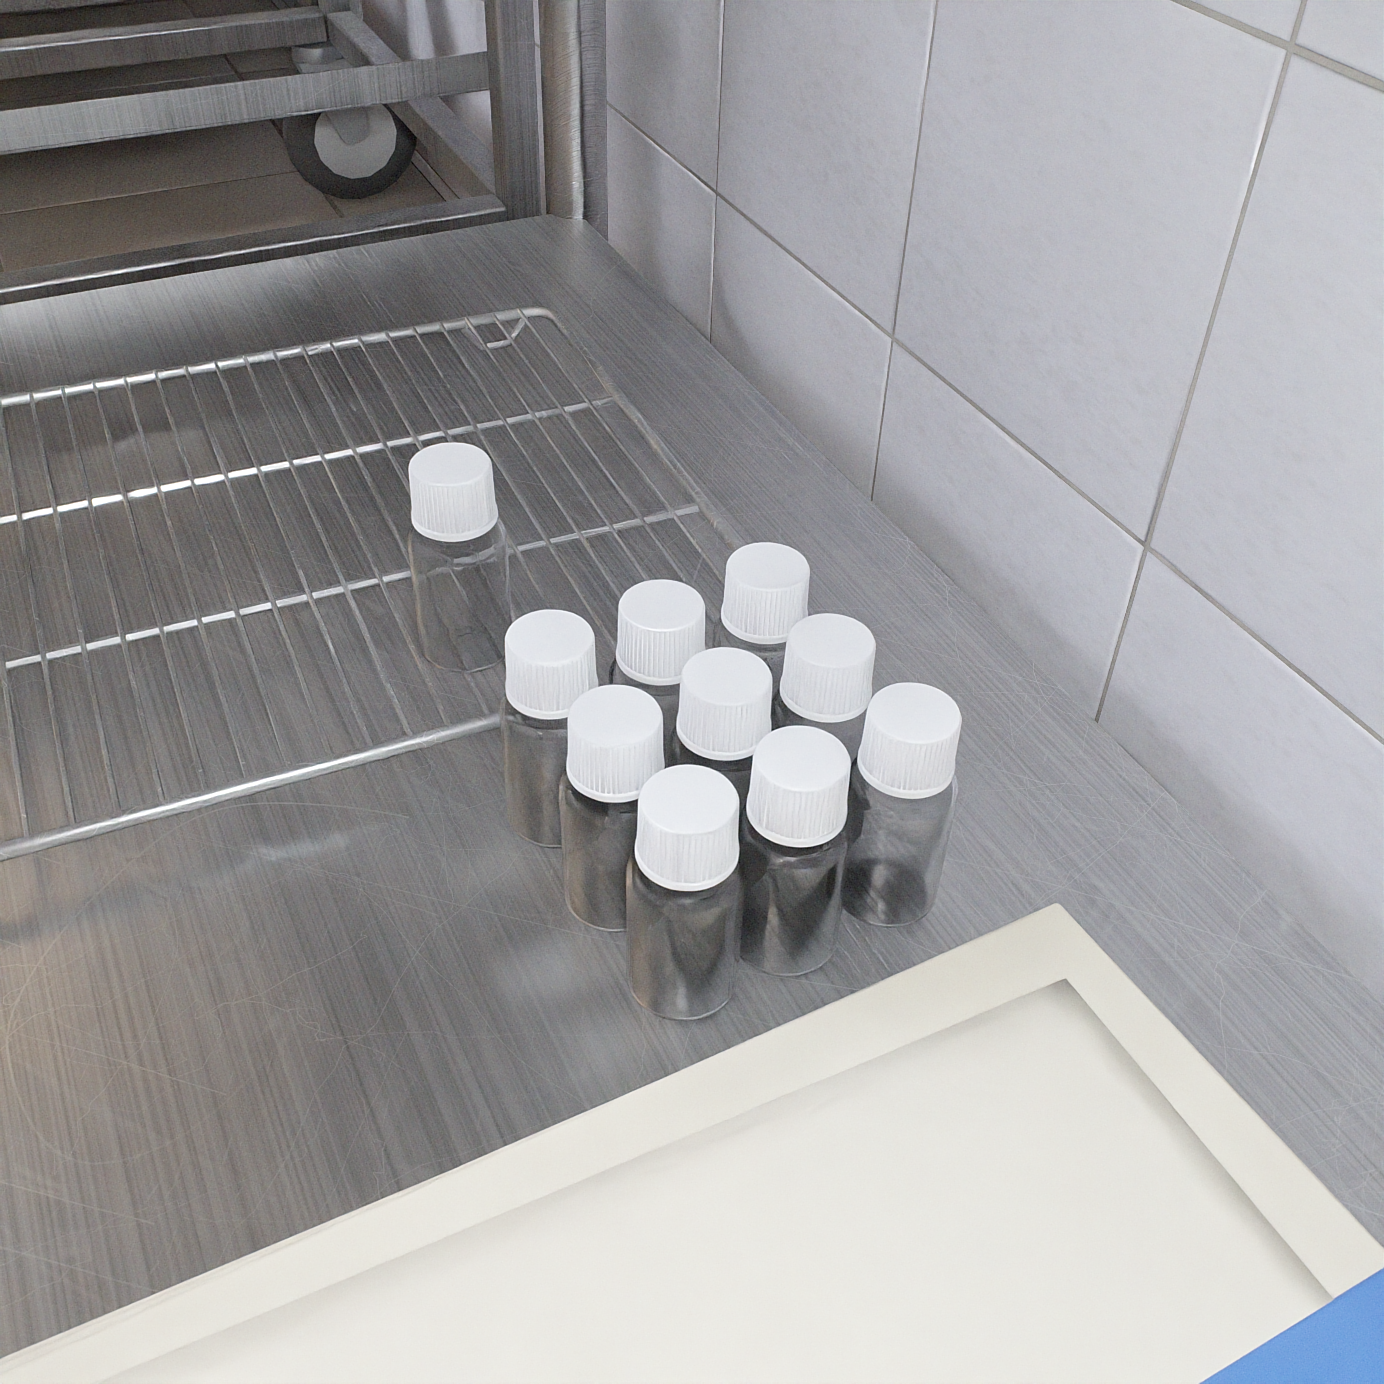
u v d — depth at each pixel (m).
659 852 0.398
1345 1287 0.363
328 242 0.924
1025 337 0.640
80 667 0.556
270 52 1.690
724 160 0.850
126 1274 0.377
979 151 0.634
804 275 0.802
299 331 0.764
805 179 0.773
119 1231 0.386
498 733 0.535
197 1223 0.388
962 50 0.625
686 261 0.935
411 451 0.679
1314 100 0.471
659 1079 0.426
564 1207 0.373
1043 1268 0.364
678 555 0.623
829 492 0.663
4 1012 0.437
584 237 0.862
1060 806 0.515
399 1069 0.426
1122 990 0.430
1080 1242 0.369
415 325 0.731
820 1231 0.370
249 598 0.592
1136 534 0.609
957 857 0.495
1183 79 0.518
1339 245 0.477
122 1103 0.415
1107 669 0.653
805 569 0.482
